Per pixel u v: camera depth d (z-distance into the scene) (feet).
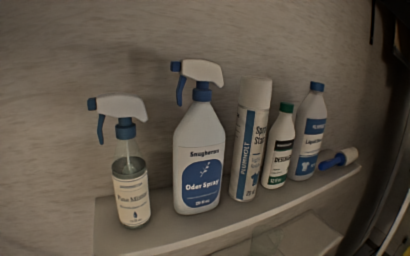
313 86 1.501
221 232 1.173
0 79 0.776
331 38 1.844
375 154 3.702
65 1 0.844
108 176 1.290
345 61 2.079
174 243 1.036
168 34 1.178
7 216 0.985
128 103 0.913
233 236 2.104
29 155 0.992
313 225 2.403
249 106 1.198
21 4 0.712
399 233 5.998
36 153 1.013
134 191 0.998
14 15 0.711
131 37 1.088
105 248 0.923
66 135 1.082
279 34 1.536
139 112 0.950
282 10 1.474
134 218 1.048
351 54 2.105
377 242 7.022
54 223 1.189
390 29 2.569
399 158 5.840
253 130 1.234
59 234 1.229
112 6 0.978
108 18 0.992
